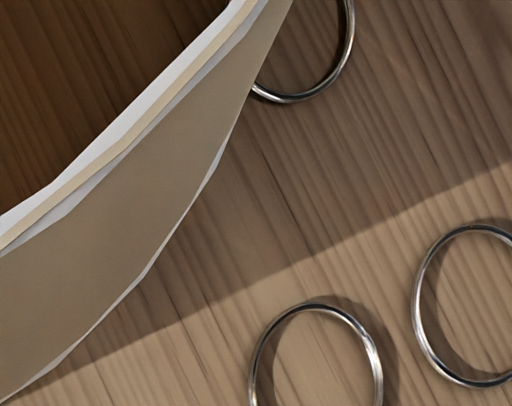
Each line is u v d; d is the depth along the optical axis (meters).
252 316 0.396
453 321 0.396
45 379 0.393
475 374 0.395
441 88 0.402
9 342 0.285
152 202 0.274
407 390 0.394
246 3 0.194
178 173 0.273
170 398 0.393
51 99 0.400
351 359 0.395
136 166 0.215
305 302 0.393
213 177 0.399
